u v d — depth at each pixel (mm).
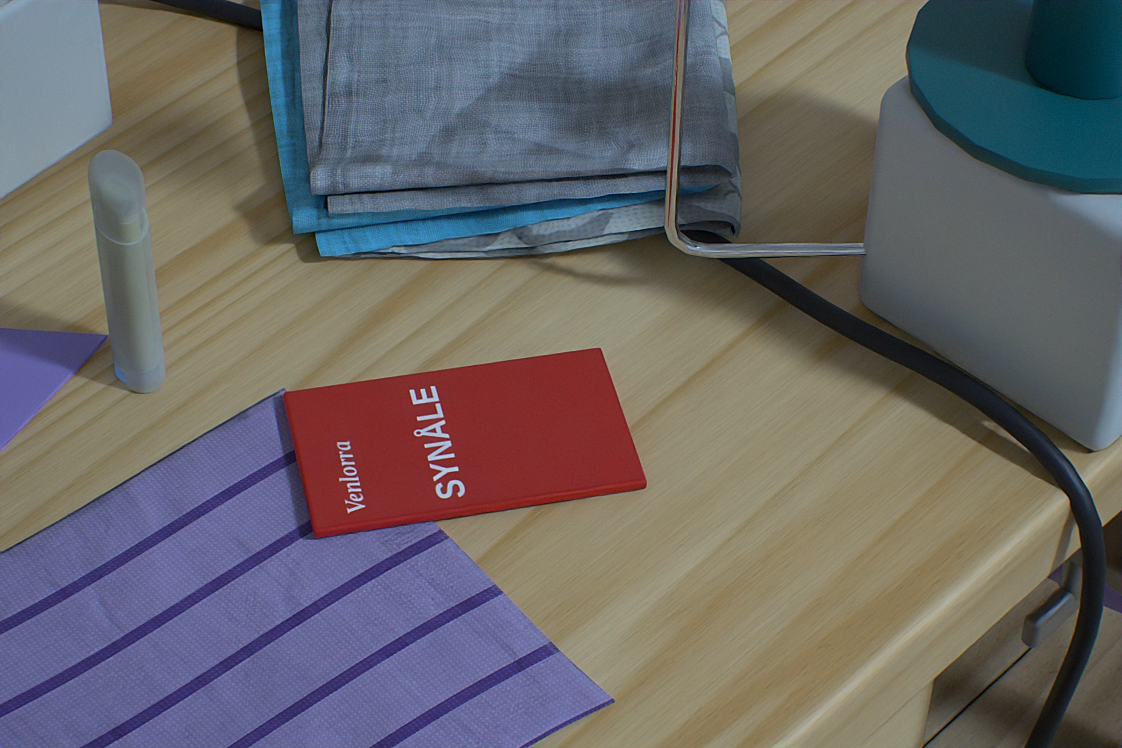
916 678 702
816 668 679
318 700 669
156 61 836
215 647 680
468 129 791
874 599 695
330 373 747
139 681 673
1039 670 1630
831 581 699
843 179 804
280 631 684
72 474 720
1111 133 695
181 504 712
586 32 826
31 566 697
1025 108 701
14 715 665
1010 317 723
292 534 706
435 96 800
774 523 712
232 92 827
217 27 848
